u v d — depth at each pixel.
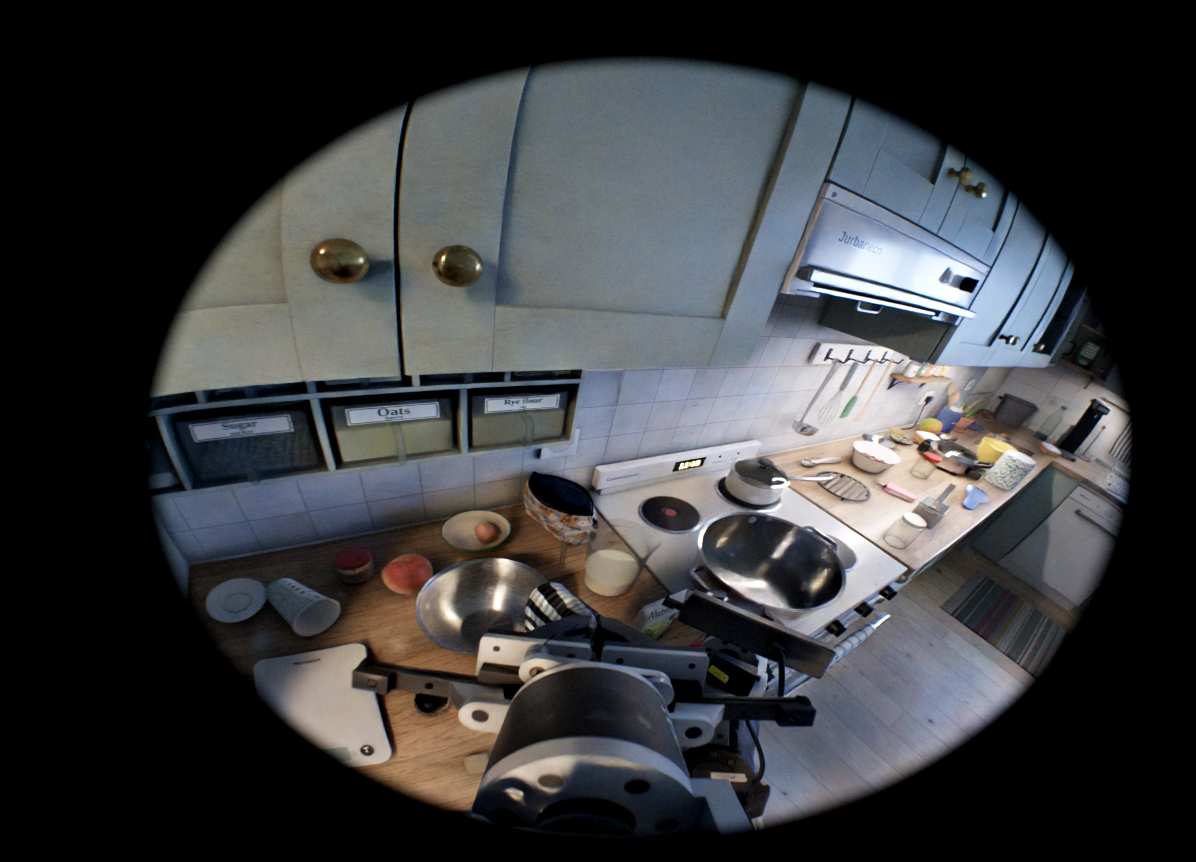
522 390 0.654
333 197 0.223
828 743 1.291
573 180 0.298
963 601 2.072
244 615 0.561
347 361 0.297
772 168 0.373
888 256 0.541
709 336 0.475
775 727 1.333
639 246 0.365
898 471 1.517
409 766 0.443
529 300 0.349
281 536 0.698
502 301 0.337
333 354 0.289
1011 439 2.226
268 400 0.386
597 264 0.357
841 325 1.044
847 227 0.464
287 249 0.229
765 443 1.384
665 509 1.043
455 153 0.242
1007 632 1.885
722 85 0.291
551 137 0.269
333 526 0.746
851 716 1.400
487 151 0.250
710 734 0.136
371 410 0.461
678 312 0.439
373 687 0.138
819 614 0.818
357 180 0.224
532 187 0.288
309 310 0.261
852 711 1.421
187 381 0.241
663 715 0.121
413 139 0.223
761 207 0.398
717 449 1.201
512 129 0.247
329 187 0.218
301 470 0.462
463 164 0.249
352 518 0.758
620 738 0.095
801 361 1.174
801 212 0.418
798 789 1.121
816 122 0.348
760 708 0.154
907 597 2.052
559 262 0.339
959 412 2.035
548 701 0.114
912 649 1.736
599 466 1.005
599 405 0.894
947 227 0.571
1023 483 1.656
